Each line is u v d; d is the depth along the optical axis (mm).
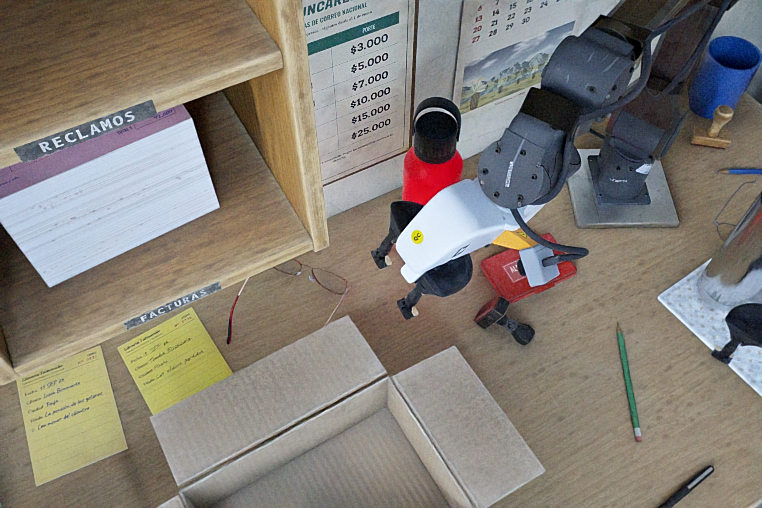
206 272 555
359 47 819
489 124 1079
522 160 563
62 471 841
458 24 881
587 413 880
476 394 802
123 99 399
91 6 445
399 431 863
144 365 917
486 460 757
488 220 621
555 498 822
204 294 555
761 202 811
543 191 571
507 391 896
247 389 799
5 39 428
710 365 915
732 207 1058
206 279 551
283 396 792
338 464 840
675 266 1000
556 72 579
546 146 551
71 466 844
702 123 1155
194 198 566
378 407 865
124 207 531
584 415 878
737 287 904
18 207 477
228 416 780
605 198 1050
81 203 505
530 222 1044
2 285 549
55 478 837
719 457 848
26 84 406
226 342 936
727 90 1104
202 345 933
